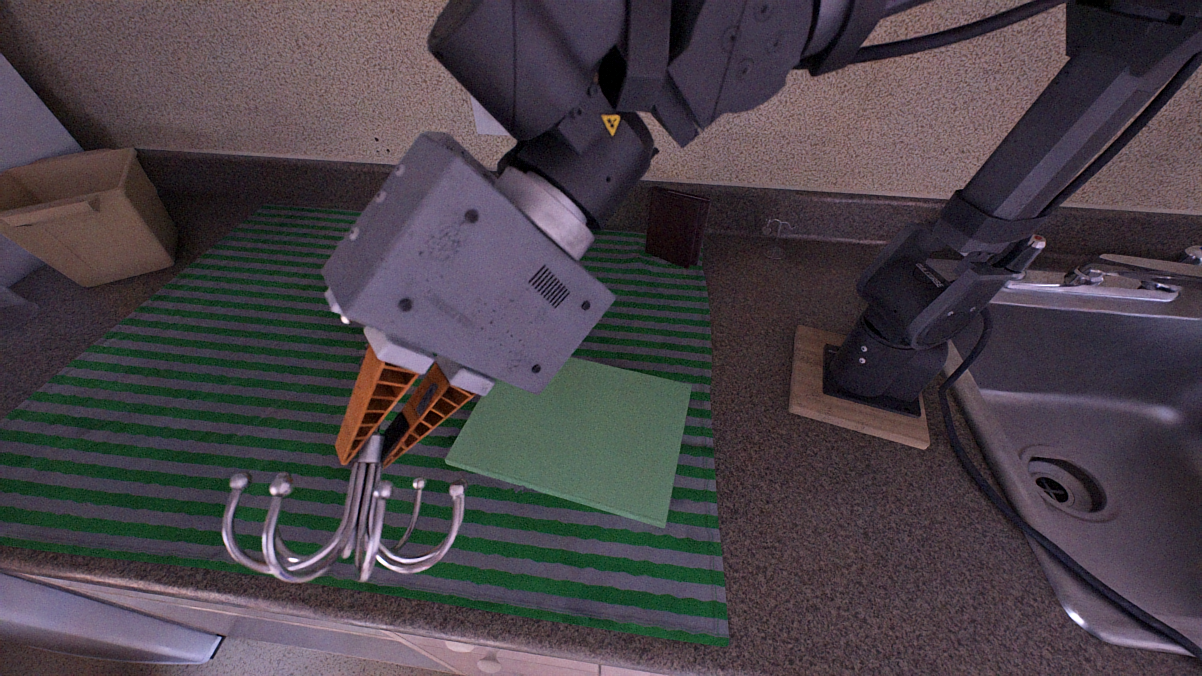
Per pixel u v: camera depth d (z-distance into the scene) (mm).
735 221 729
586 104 201
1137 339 631
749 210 712
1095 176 628
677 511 423
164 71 688
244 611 680
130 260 647
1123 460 650
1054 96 306
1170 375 663
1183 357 641
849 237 724
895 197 676
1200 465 637
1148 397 691
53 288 646
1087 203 657
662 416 483
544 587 379
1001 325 644
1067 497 642
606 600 372
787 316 608
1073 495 641
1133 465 644
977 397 509
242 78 681
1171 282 519
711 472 451
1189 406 662
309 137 738
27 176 629
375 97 676
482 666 567
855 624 361
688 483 443
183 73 686
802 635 356
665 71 187
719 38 184
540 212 214
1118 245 677
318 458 461
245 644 1124
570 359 539
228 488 438
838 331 589
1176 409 674
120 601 781
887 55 229
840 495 435
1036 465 670
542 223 215
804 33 191
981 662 344
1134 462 647
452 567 389
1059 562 387
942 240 380
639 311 614
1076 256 697
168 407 504
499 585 380
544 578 383
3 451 466
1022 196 330
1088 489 638
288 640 1002
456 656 724
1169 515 595
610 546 402
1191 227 643
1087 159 313
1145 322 611
